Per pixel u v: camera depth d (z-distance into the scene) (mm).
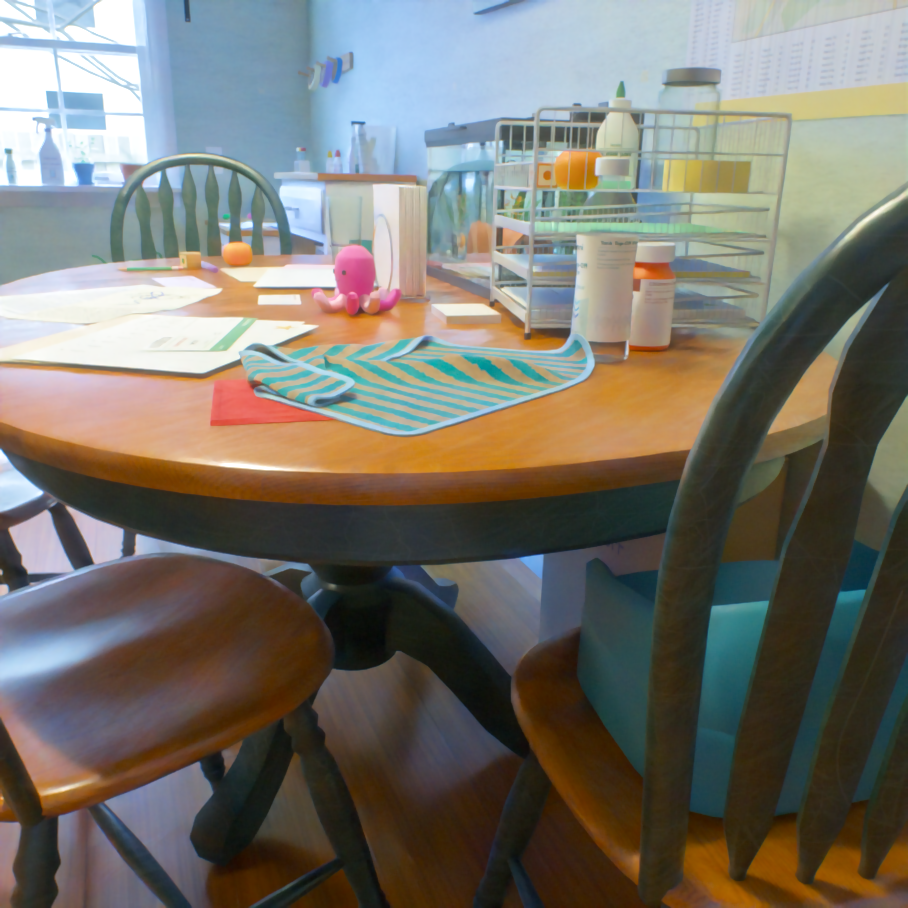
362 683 1612
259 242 2216
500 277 1289
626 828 653
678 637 470
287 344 951
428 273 1644
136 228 3721
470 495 562
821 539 459
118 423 639
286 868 1178
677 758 523
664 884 596
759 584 859
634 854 627
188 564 1082
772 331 384
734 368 402
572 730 771
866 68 1049
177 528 657
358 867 969
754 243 1265
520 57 1899
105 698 819
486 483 561
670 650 475
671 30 1395
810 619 489
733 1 1252
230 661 876
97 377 781
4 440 646
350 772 1371
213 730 756
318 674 848
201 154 2181
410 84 2584
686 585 452
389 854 1206
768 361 387
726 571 880
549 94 1794
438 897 1135
